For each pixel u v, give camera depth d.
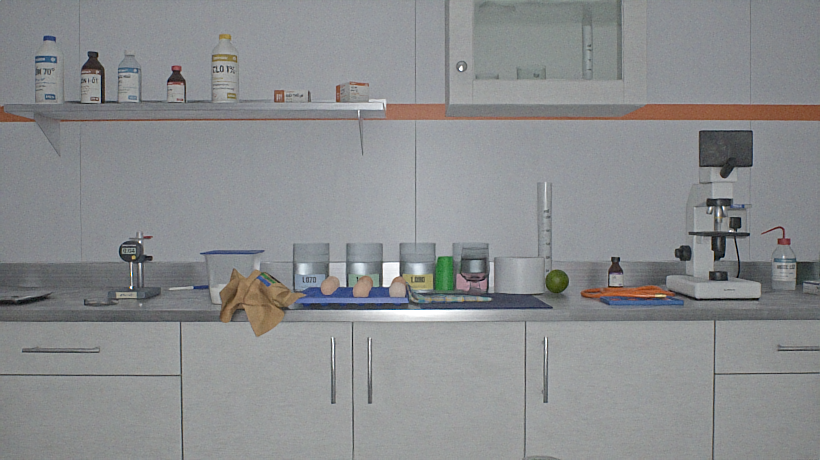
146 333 1.978
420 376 1.982
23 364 1.979
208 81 2.605
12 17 2.597
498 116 2.598
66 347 1.978
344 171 2.613
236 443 1.986
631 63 2.306
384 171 2.614
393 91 2.607
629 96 2.308
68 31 2.599
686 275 2.358
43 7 2.597
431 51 2.604
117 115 2.493
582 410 1.986
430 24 2.602
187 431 1.985
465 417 1.985
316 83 2.606
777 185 2.618
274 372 1.981
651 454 1.989
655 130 2.612
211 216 2.616
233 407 1.983
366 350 1.980
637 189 2.617
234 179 2.613
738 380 1.985
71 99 2.605
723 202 2.159
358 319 1.938
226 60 2.449
